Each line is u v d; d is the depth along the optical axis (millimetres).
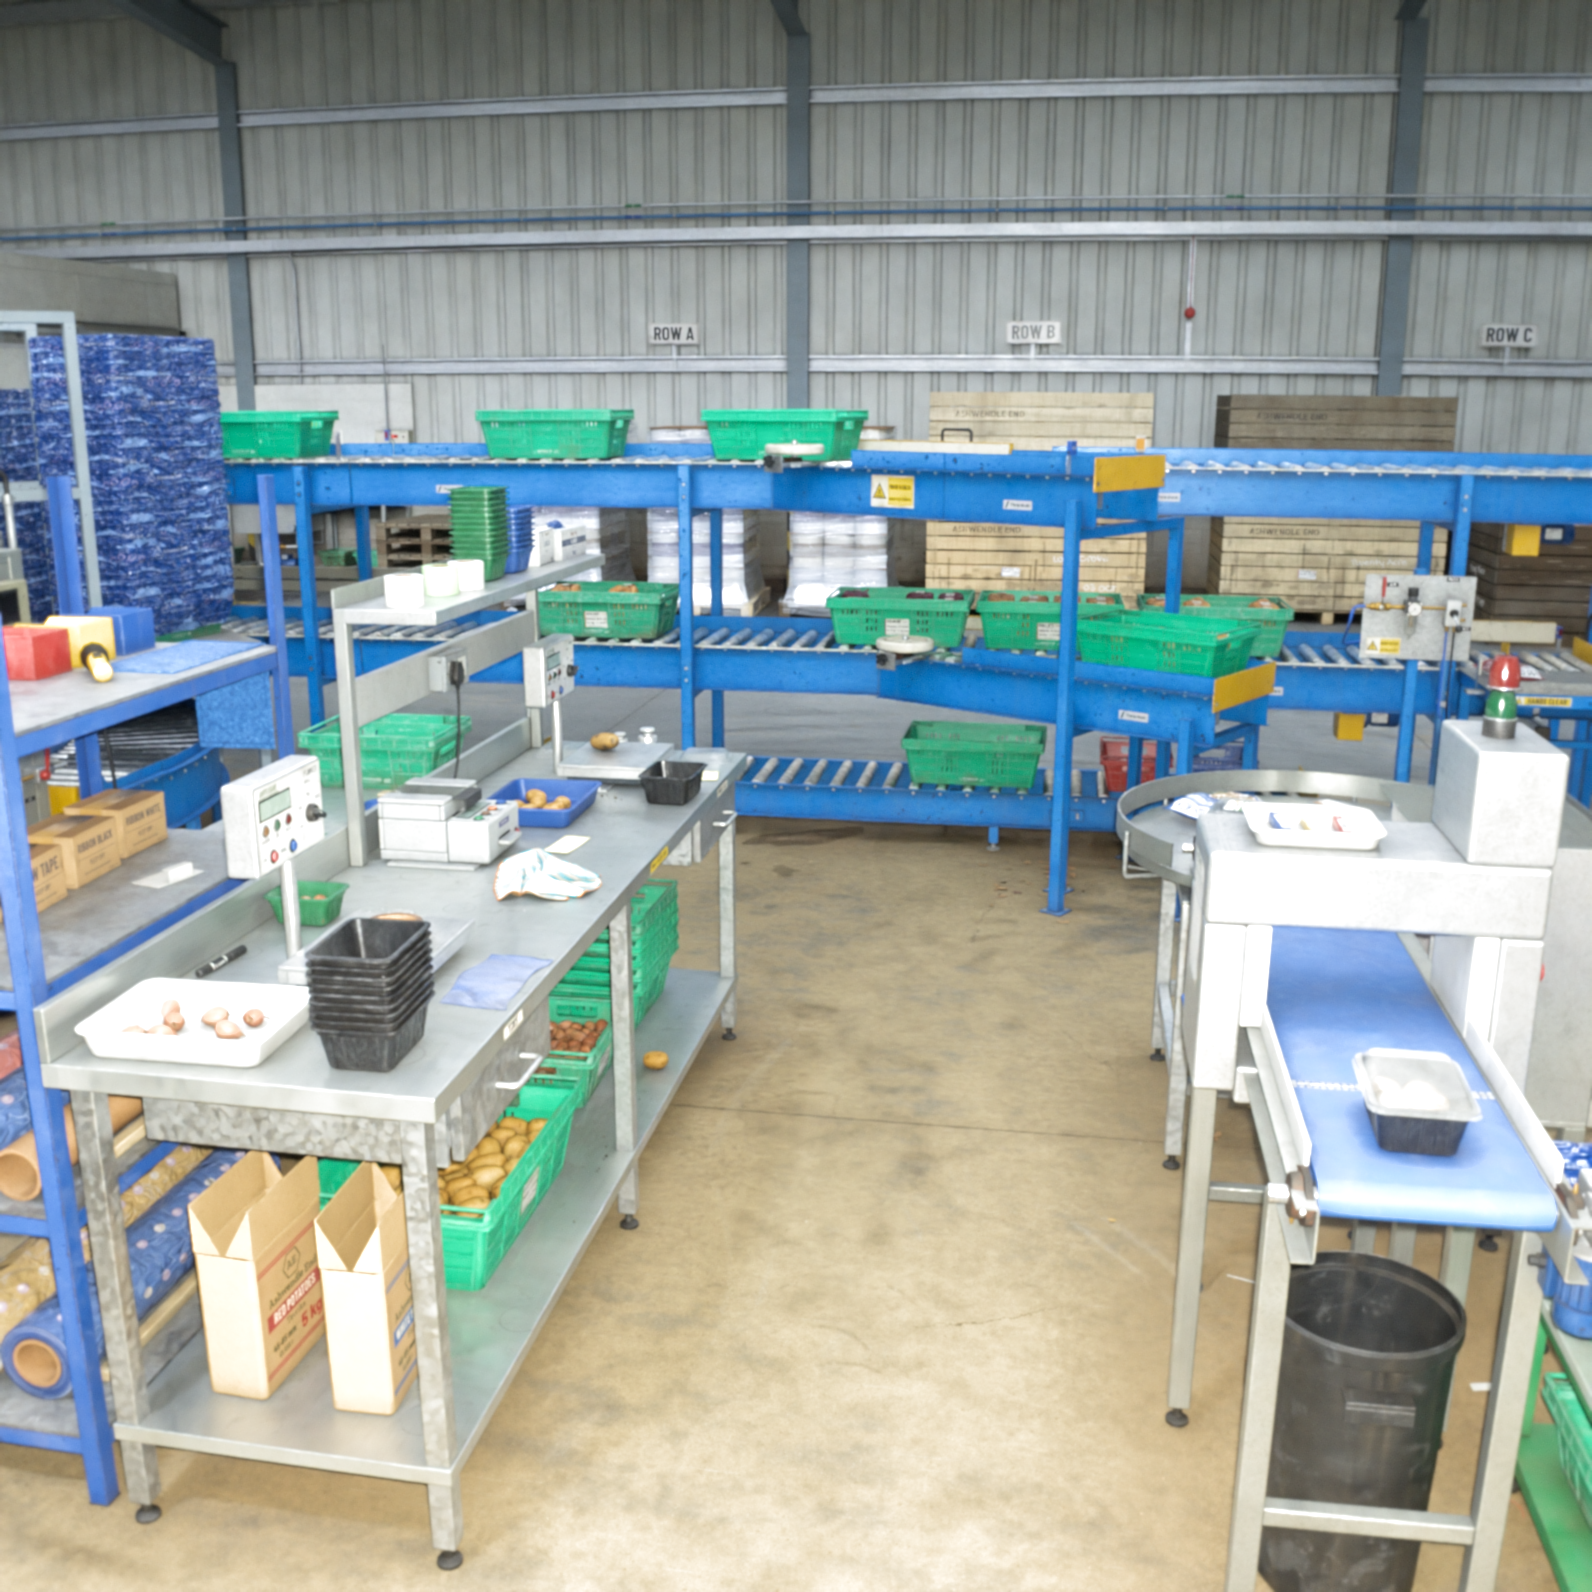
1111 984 5035
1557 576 11845
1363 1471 2293
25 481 6154
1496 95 13102
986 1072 4378
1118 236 13922
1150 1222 3572
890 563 14022
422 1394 2408
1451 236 13440
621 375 15014
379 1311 2512
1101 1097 4218
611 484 6462
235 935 2889
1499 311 13551
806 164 14173
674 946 4396
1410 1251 3042
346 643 3231
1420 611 5391
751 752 8324
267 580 3105
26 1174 2588
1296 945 2890
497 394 15268
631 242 14678
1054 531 12972
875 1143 3960
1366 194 13368
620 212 14651
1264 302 13860
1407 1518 2246
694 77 14220
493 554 3660
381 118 14736
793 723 9064
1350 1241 3479
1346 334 13797
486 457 6665
